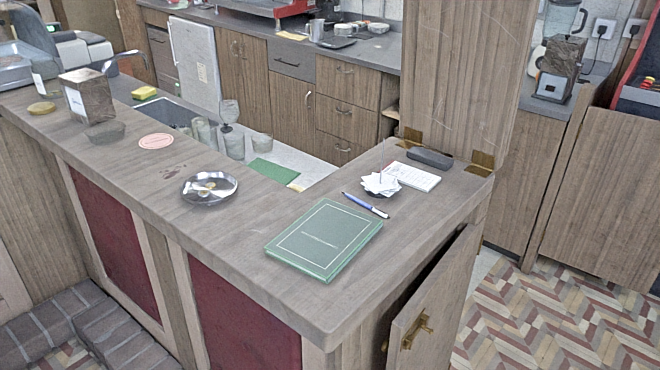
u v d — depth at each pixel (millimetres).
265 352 1205
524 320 2133
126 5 3836
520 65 992
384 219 995
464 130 1162
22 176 1781
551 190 2105
